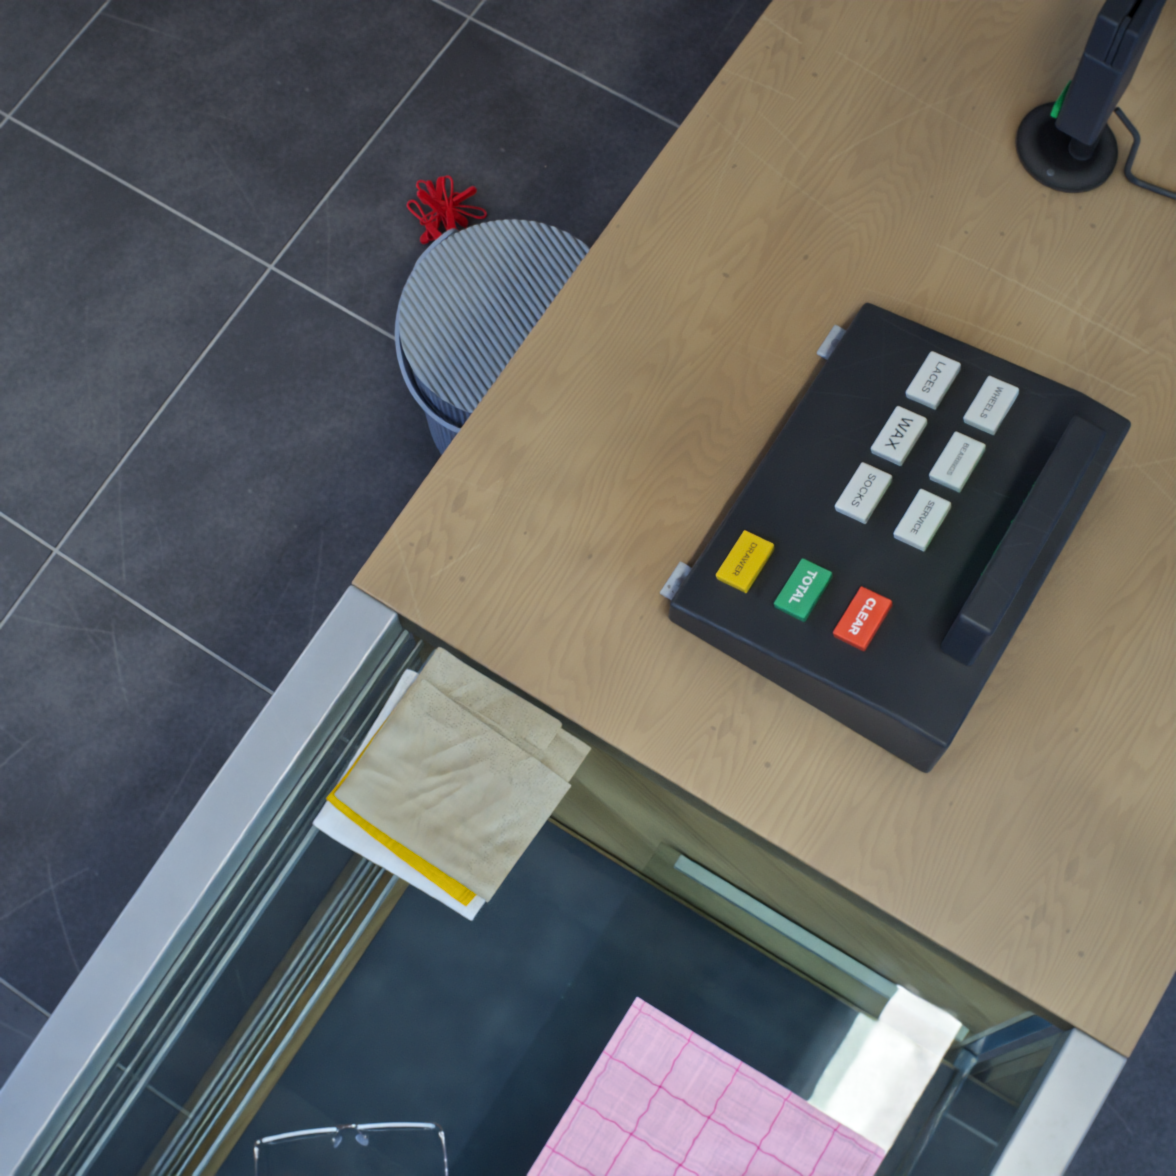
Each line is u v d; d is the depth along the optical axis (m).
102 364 2.545
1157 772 1.382
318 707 1.403
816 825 1.371
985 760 1.386
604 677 1.409
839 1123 1.299
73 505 2.477
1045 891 1.353
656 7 2.729
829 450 1.415
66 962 2.278
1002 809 1.374
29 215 2.624
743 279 1.517
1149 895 1.351
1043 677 1.407
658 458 1.466
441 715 1.388
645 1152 1.294
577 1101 1.306
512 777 1.372
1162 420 1.475
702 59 2.698
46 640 2.416
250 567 2.447
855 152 1.556
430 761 1.376
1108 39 1.344
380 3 2.736
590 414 1.479
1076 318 1.505
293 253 2.598
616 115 2.667
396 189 2.630
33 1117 1.303
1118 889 1.353
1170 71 1.585
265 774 1.386
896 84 1.579
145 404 2.524
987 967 1.336
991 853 1.363
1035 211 1.538
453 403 2.223
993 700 1.401
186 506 2.475
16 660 2.407
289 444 2.503
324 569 2.445
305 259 2.594
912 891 1.355
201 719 2.380
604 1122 1.301
